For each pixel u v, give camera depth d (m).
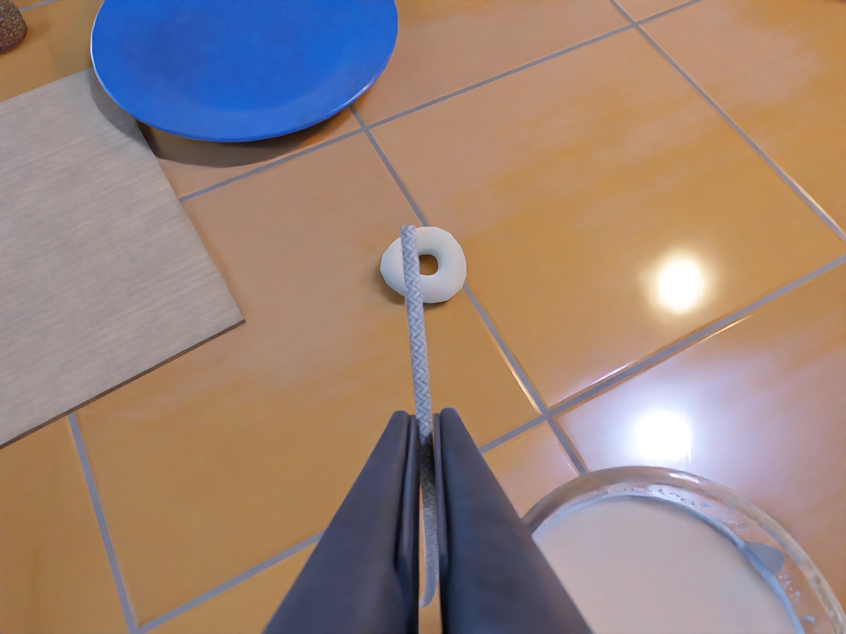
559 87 0.387
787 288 0.324
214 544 0.267
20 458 0.283
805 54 0.401
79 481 0.278
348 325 0.314
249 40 0.396
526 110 0.379
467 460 0.091
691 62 0.398
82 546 0.266
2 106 0.372
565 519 0.142
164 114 0.355
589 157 0.363
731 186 0.354
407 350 0.308
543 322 0.315
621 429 0.290
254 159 0.361
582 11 0.419
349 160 0.361
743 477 0.281
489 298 0.321
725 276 0.327
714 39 0.407
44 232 0.332
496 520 0.073
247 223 0.341
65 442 0.286
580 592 0.136
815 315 0.318
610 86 0.388
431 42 0.405
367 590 0.061
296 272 0.327
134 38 0.389
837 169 0.360
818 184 0.355
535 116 0.377
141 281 0.319
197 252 0.327
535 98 0.383
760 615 0.134
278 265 0.329
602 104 0.381
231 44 0.394
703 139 0.369
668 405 0.296
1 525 0.270
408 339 0.310
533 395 0.298
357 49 0.387
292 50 0.392
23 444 0.286
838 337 0.312
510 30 0.410
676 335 0.312
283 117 0.357
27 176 0.349
